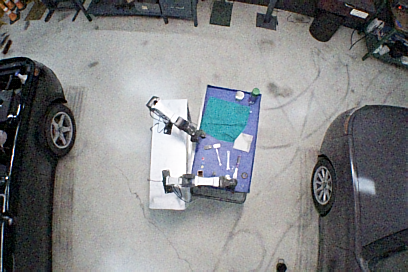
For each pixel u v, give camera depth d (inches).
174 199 69.70
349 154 71.71
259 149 107.04
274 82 115.65
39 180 79.81
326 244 78.69
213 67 118.38
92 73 119.73
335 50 120.92
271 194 101.66
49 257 80.79
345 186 71.24
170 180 63.15
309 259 93.24
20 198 67.99
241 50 120.89
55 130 94.66
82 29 128.73
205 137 74.06
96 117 112.91
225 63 118.89
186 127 60.47
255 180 103.48
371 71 117.34
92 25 129.14
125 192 103.20
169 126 75.36
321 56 119.74
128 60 120.96
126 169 105.92
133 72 118.87
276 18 126.35
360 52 120.78
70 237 97.69
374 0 98.49
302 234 96.44
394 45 105.34
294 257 93.86
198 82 116.31
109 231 98.61
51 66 122.46
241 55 120.05
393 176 66.59
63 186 104.13
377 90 114.09
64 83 118.88
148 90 115.86
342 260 65.55
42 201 80.72
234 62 118.97
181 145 73.92
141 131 110.44
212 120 74.94
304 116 110.70
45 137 85.46
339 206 72.99
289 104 112.44
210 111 76.26
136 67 119.61
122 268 94.14
